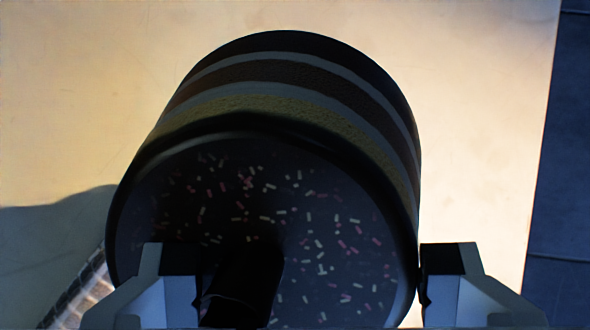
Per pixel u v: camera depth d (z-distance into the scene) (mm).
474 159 564
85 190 597
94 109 588
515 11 548
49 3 581
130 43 579
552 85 1287
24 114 594
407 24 557
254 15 567
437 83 560
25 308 614
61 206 600
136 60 580
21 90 592
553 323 1337
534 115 556
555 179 1306
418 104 563
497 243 570
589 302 1326
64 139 593
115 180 593
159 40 576
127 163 591
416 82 561
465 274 269
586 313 1329
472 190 567
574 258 1320
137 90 583
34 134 595
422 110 563
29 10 583
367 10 558
